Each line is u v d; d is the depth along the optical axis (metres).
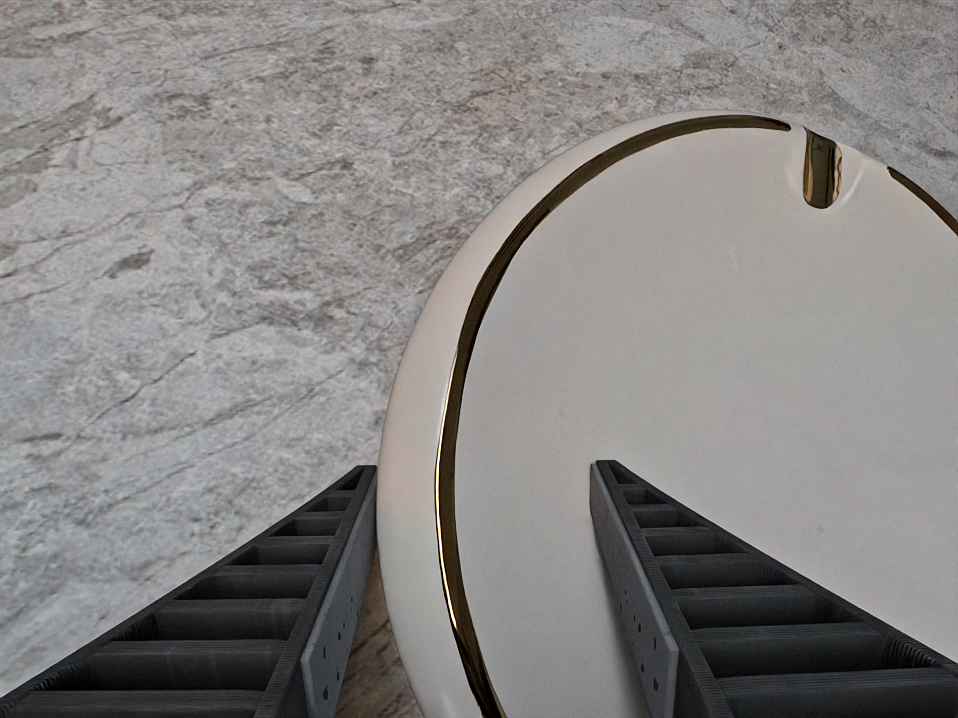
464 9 0.180
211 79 0.155
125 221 0.140
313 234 0.150
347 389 0.142
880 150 0.207
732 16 0.207
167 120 0.149
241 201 0.148
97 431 0.127
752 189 0.151
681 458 0.142
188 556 0.125
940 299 0.156
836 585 0.142
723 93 0.196
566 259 0.131
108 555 0.122
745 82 0.200
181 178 0.146
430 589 0.102
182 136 0.149
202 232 0.144
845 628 0.074
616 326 0.139
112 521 0.124
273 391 0.138
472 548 0.107
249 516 0.130
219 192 0.147
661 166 0.141
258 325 0.141
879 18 0.226
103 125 0.145
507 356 0.121
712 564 0.089
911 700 0.065
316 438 0.138
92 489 0.124
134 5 0.155
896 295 0.157
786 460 0.150
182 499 0.128
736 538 0.095
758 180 0.151
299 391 0.140
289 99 0.158
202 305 0.139
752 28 0.208
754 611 0.081
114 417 0.129
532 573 0.114
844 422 0.154
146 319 0.136
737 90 0.198
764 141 0.149
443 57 0.174
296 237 0.149
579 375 0.132
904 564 0.145
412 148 0.163
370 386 0.144
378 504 0.112
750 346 0.153
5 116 0.140
